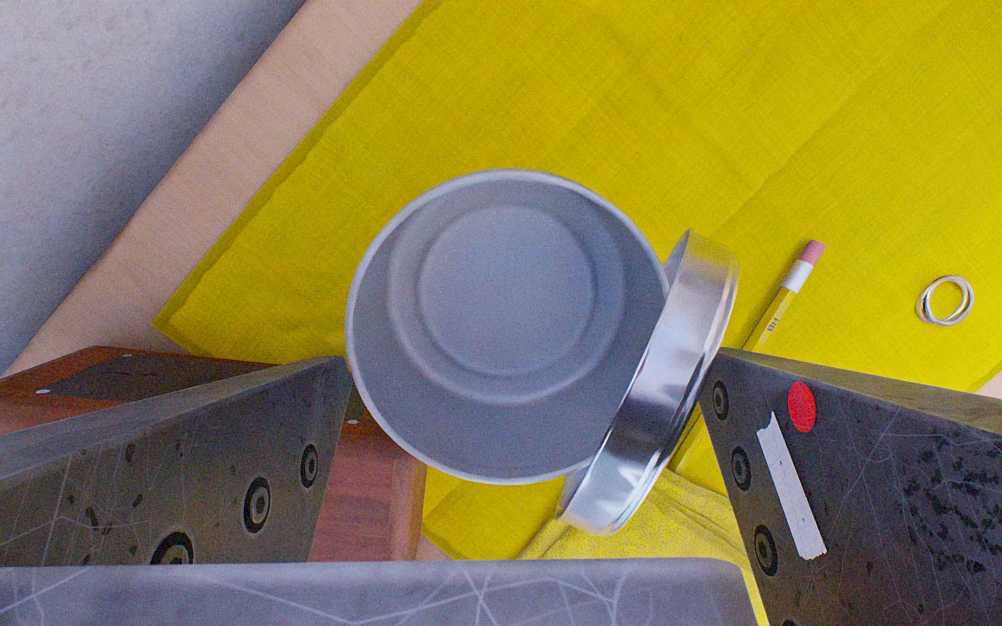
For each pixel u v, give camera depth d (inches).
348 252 8.90
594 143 8.67
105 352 8.56
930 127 8.84
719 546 10.08
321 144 8.50
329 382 4.56
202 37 8.71
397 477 6.78
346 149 8.54
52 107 7.27
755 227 9.08
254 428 3.24
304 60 8.25
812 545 3.02
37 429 2.34
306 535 3.99
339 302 9.08
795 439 3.21
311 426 4.14
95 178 9.21
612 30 8.31
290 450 3.75
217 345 9.16
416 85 8.37
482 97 8.45
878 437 2.47
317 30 8.16
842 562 2.77
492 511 10.09
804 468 3.12
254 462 3.23
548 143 8.64
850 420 2.68
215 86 10.07
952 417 2.11
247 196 8.67
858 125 8.78
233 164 8.55
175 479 2.48
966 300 9.40
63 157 8.18
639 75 8.47
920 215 9.16
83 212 9.67
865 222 9.15
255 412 3.26
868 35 8.48
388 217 8.80
